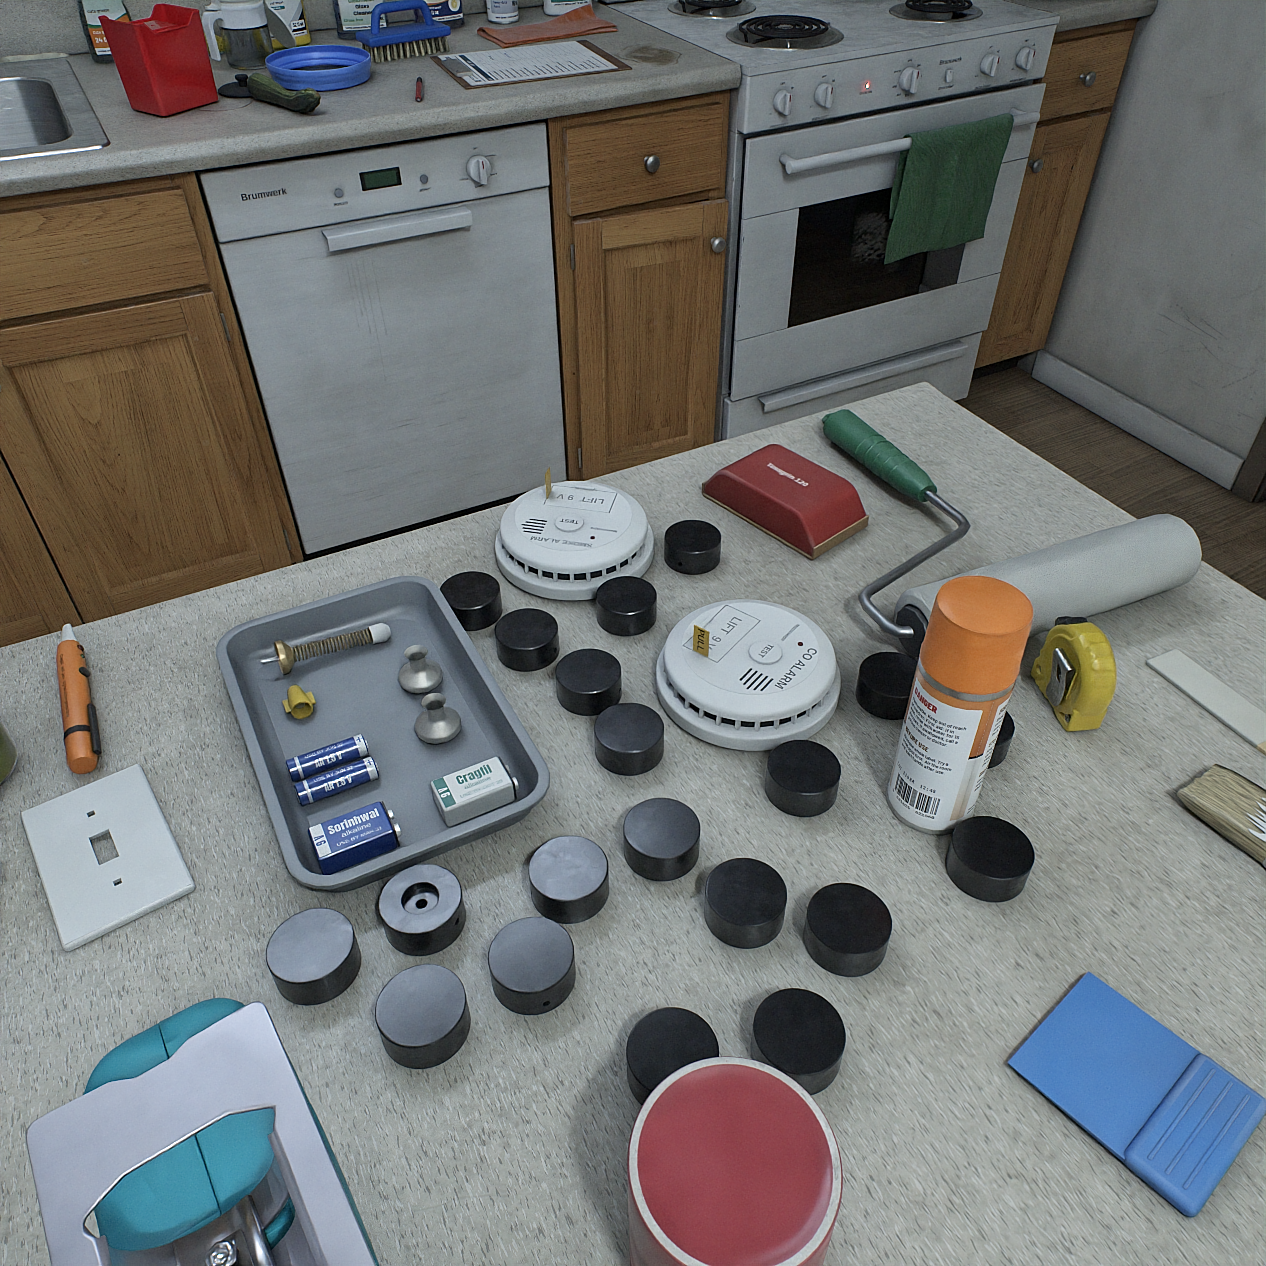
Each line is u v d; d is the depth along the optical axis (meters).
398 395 2.056
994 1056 0.528
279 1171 0.311
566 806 0.648
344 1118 0.507
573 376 2.223
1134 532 0.762
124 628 0.775
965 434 0.975
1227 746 0.683
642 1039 0.512
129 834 0.629
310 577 0.820
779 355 2.370
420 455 2.159
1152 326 2.578
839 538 0.842
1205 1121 0.495
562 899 0.571
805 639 0.707
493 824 0.607
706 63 1.968
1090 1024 0.535
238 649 0.732
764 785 0.660
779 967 0.565
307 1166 0.300
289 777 0.661
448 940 0.572
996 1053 0.529
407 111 1.744
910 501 0.894
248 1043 0.329
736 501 0.872
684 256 2.134
